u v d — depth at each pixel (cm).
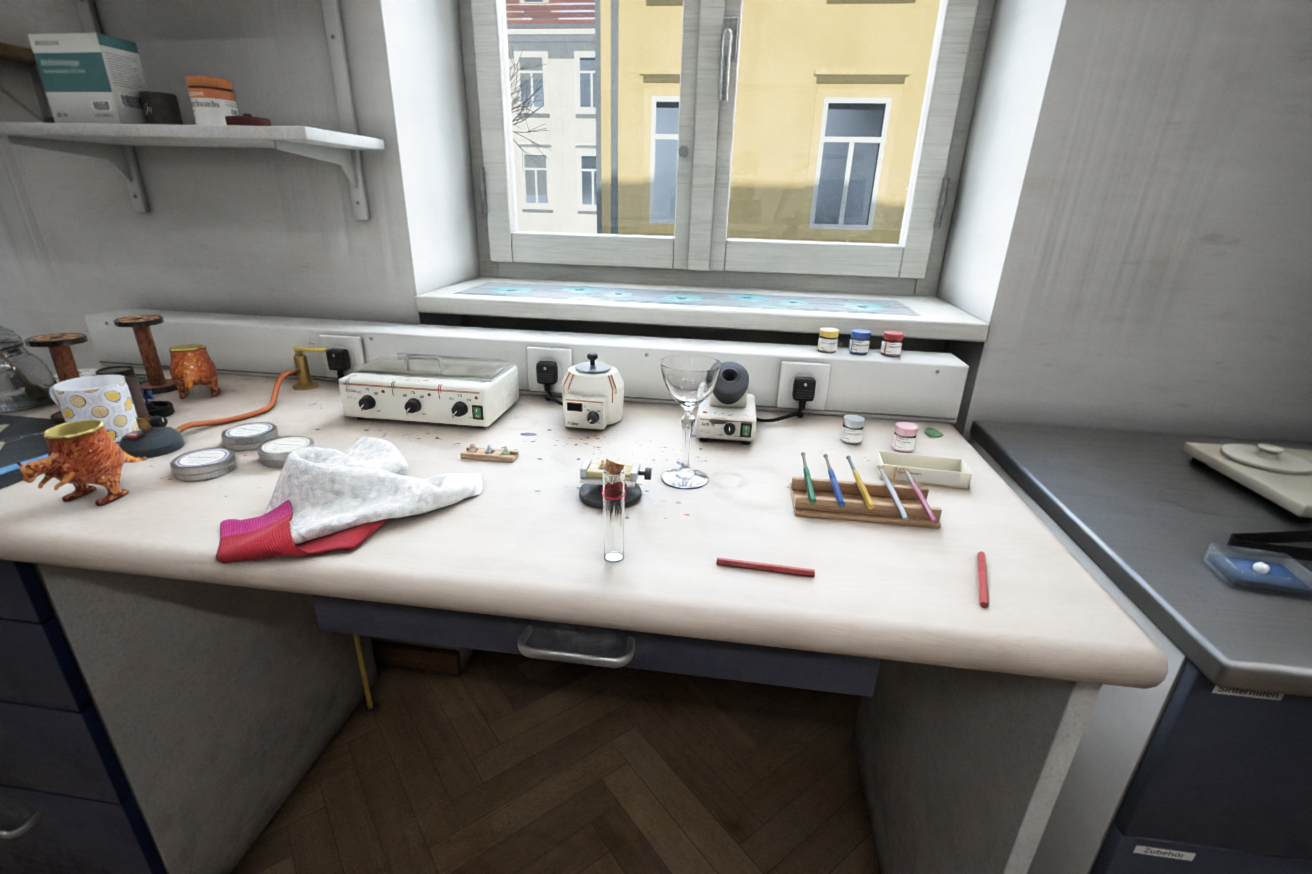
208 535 65.4
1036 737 64.3
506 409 103.0
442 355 113.1
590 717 145.3
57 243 128.1
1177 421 110.4
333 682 136.2
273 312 127.2
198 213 121.3
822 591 58.8
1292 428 108.1
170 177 119.3
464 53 132.6
